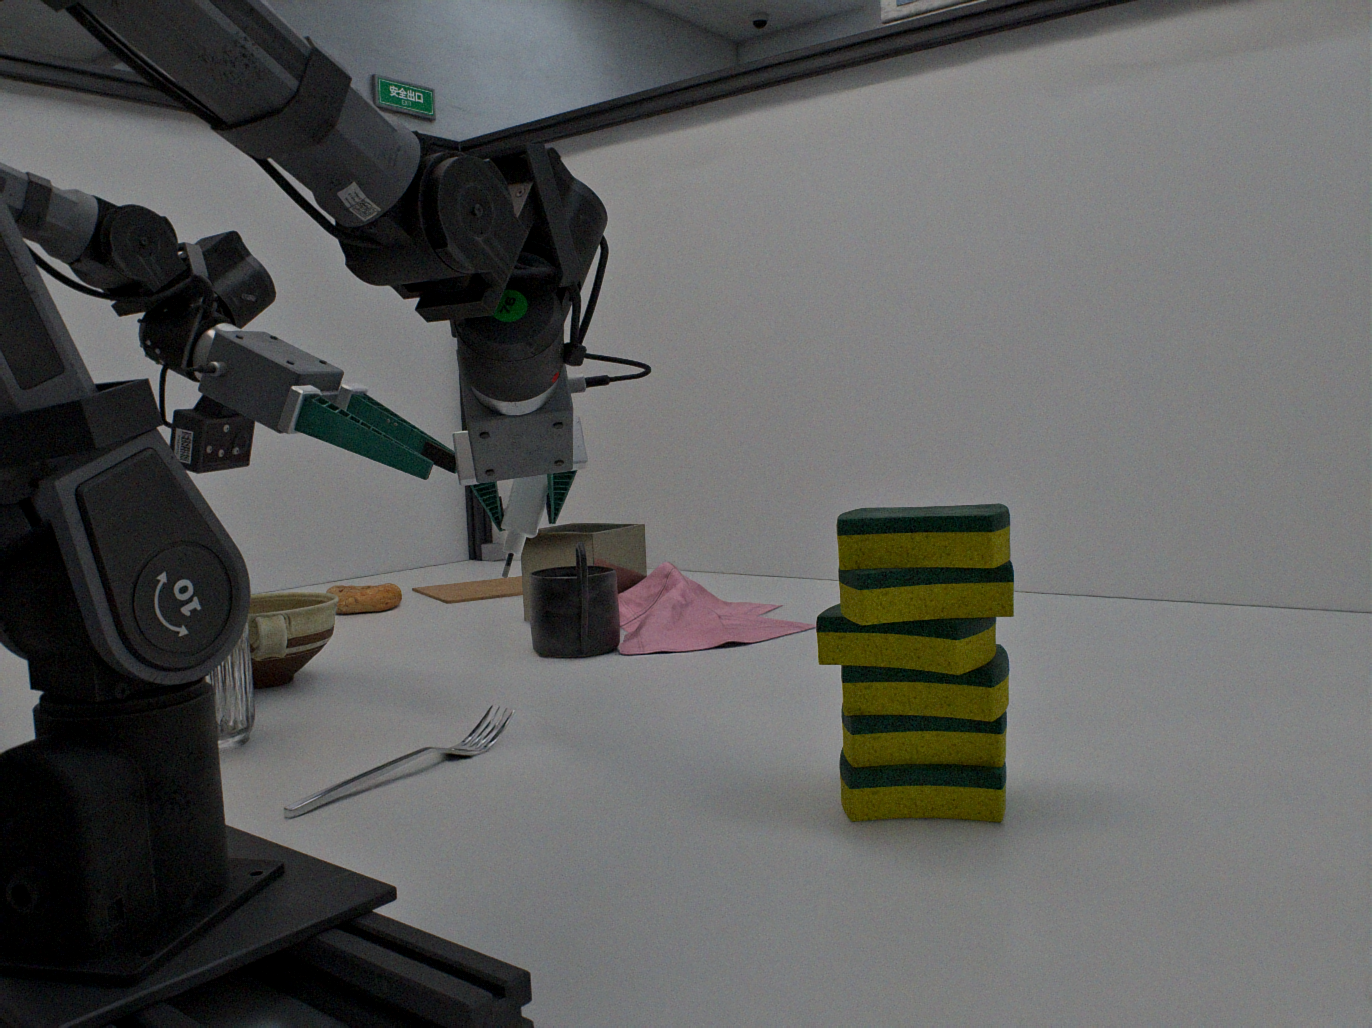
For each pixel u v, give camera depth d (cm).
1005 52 126.4
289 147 47.9
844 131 139.8
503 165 61.2
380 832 60.2
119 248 83.1
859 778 59.0
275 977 42.7
